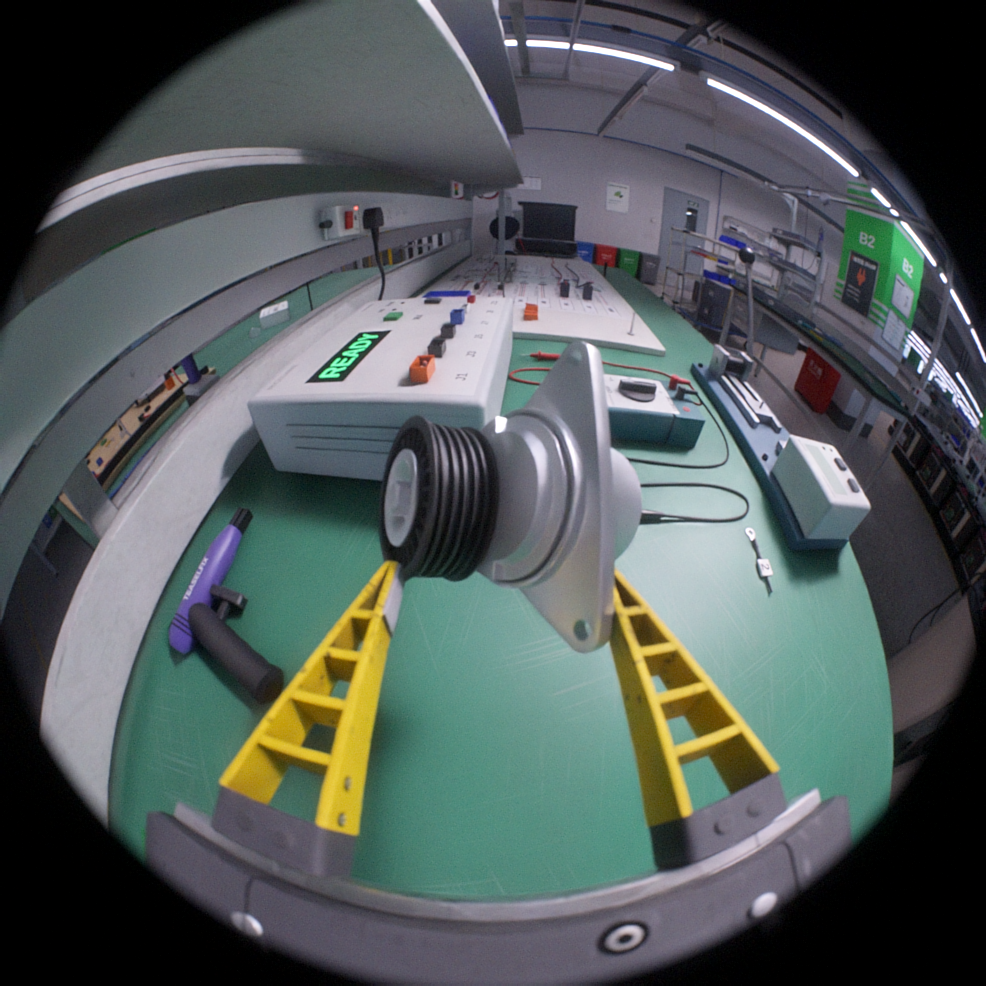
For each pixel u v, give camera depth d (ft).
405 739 0.555
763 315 5.591
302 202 0.949
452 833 0.399
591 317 2.200
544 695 0.632
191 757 0.384
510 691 0.642
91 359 0.327
